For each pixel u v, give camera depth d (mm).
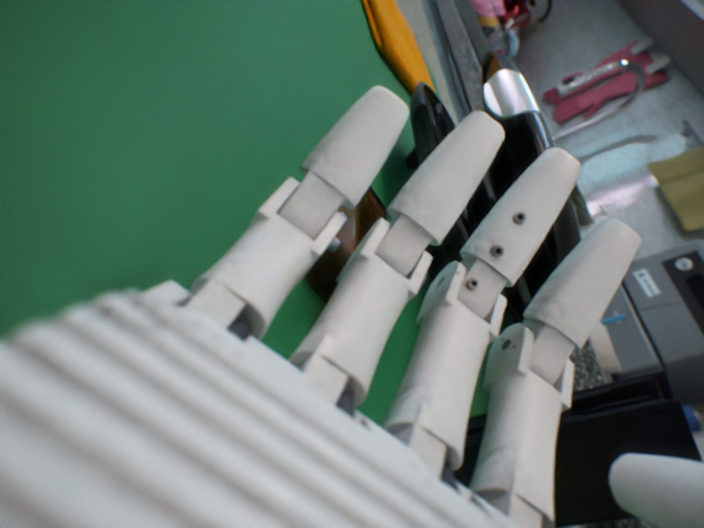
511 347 105
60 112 134
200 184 176
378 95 96
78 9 155
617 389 235
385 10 648
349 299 86
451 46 1322
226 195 188
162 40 190
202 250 164
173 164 167
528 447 86
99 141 142
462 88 1229
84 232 126
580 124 1700
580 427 232
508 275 105
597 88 1834
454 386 86
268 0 311
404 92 624
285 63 296
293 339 192
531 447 87
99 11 164
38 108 128
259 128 234
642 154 1609
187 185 170
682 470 77
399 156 467
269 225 85
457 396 85
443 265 386
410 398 82
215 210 179
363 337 82
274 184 226
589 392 240
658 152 1581
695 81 1621
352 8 533
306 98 305
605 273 105
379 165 97
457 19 1380
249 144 219
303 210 92
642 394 235
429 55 1397
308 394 57
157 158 161
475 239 107
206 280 74
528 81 2103
